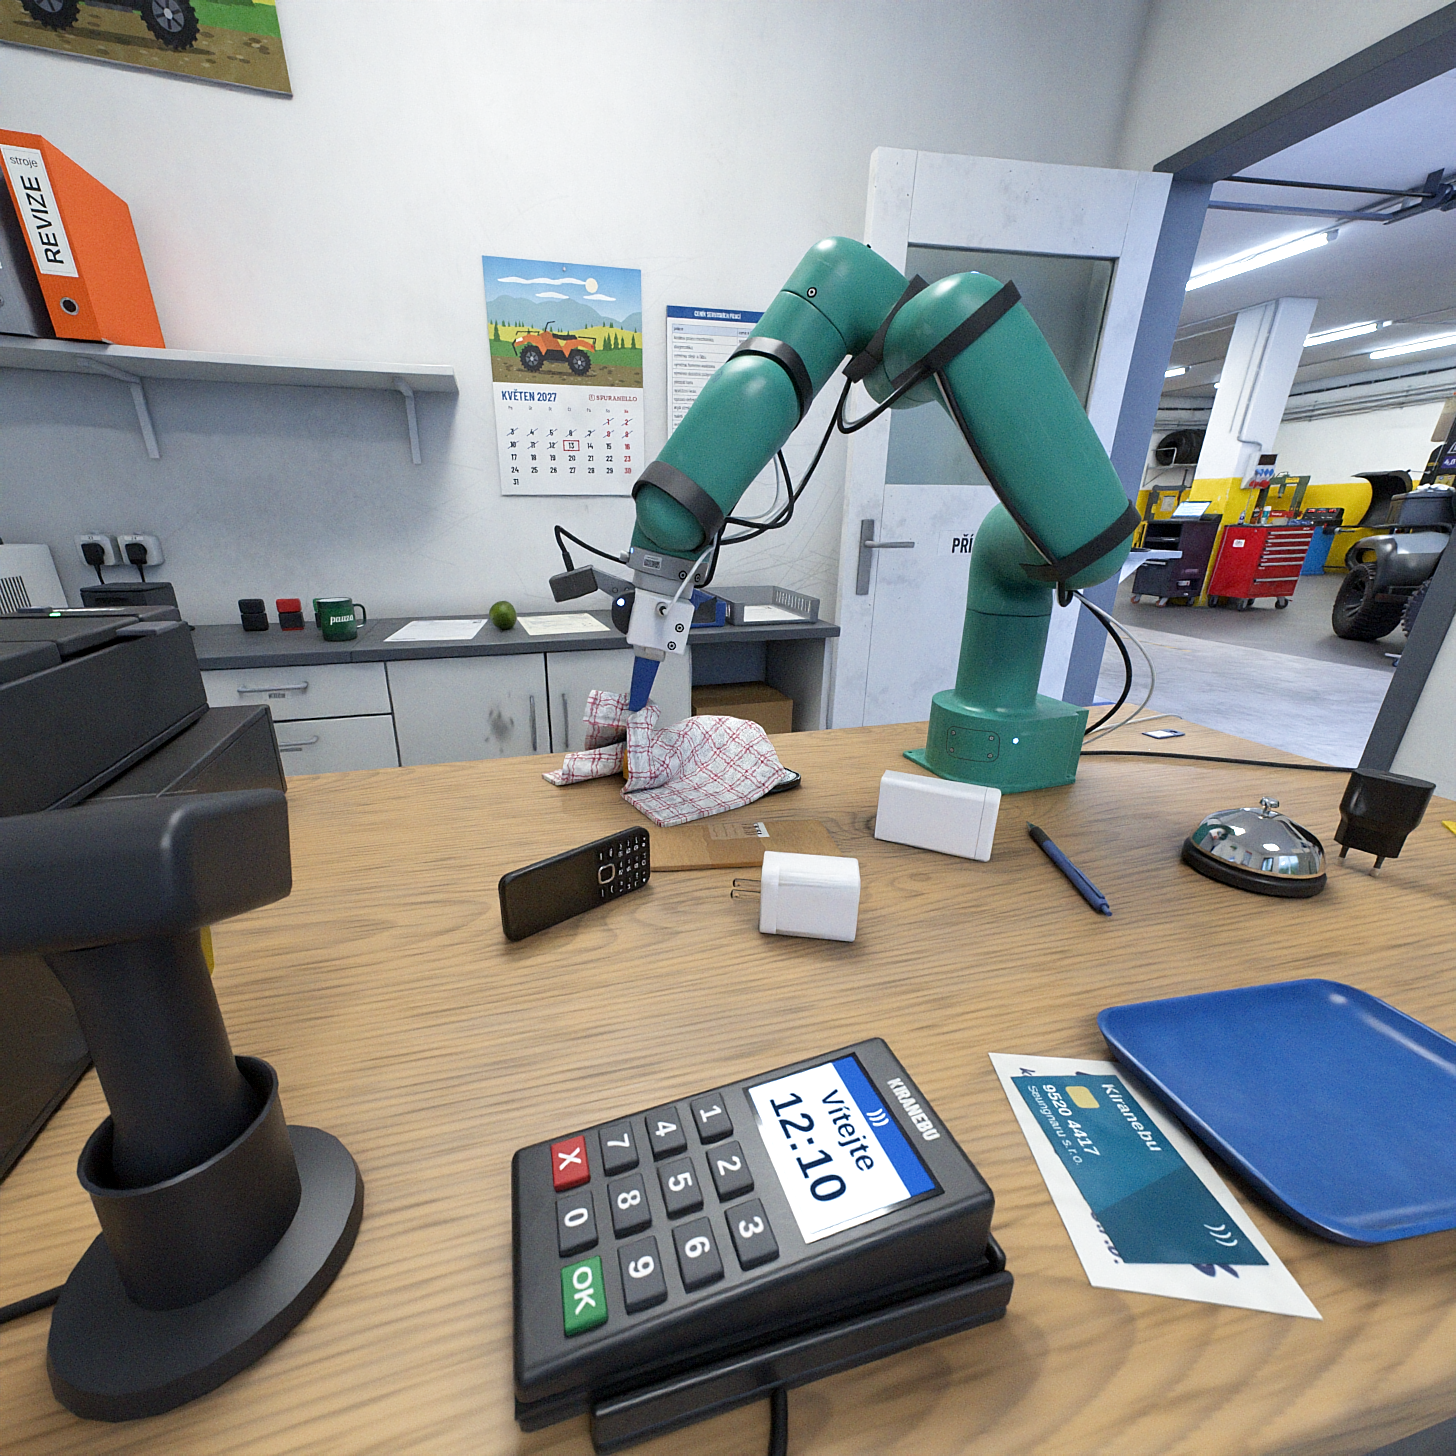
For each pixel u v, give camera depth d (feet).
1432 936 1.491
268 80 5.021
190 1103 0.730
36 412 5.320
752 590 7.048
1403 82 5.052
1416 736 4.881
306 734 5.142
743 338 6.368
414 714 5.299
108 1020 0.669
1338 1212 0.901
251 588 6.057
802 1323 0.725
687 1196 0.774
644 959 1.406
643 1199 0.777
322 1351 0.762
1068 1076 1.109
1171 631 21.753
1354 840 1.720
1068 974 1.357
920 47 6.030
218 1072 0.755
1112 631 2.061
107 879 0.589
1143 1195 0.923
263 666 4.886
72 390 5.328
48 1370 0.745
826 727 8.044
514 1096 1.078
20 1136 0.984
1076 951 1.427
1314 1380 0.748
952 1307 0.747
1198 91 6.014
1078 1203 0.913
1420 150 14.198
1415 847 1.869
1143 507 46.170
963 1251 0.759
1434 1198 0.925
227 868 0.689
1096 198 6.058
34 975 1.025
